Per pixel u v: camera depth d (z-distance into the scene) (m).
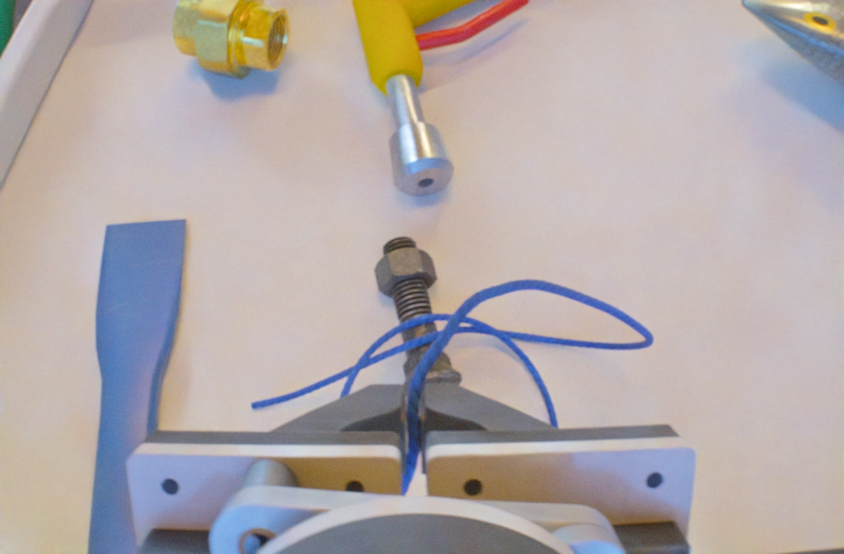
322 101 0.371
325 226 0.338
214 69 0.353
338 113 0.368
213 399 0.299
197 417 0.295
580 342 0.308
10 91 0.336
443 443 0.111
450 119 0.369
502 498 0.108
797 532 0.282
